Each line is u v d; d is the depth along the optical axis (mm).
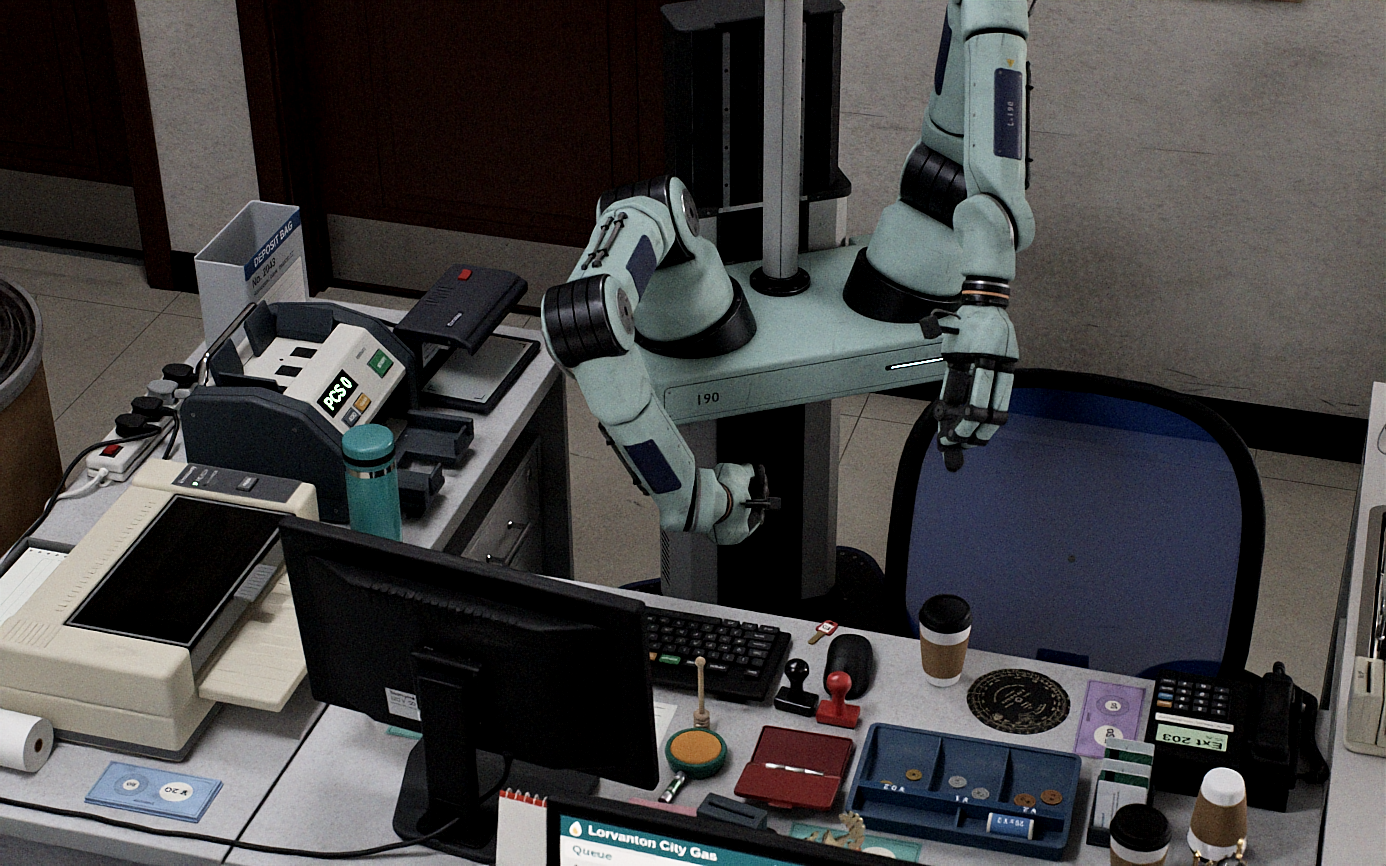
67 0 5207
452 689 2585
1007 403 2903
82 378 5077
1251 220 4564
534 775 2793
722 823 2226
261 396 3184
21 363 3360
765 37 3271
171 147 5204
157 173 5234
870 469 4758
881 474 4742
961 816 2742
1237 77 4422
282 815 2759
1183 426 3066
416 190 5203
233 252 3604
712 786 2795
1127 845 2564
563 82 4955
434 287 3552
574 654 2539
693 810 2747
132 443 3370
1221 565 3093
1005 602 3210
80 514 3282
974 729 2879
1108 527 3142
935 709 2911
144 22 5054
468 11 4932
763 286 3460
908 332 3359
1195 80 4448
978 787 2784
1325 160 4458
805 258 3546
